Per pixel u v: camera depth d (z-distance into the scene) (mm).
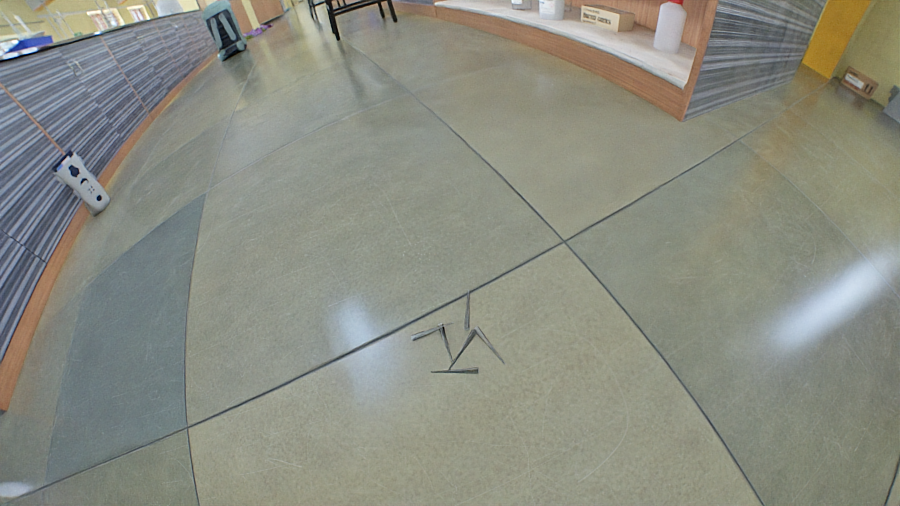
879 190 358
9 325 334
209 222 528
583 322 322
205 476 242
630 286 339
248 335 359
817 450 163
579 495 220
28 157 473
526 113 591
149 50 1518
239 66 1693
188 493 225
